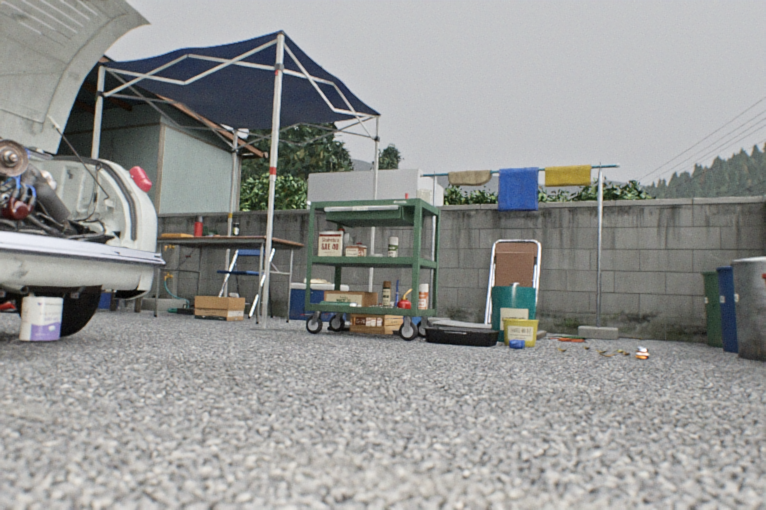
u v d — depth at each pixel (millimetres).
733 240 4389
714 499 749
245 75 4522
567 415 1266
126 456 808
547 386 1682
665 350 3407
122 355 2009
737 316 3082
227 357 2075
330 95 4951
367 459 850
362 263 3338
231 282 6299
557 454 938
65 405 1137
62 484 683
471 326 4109
